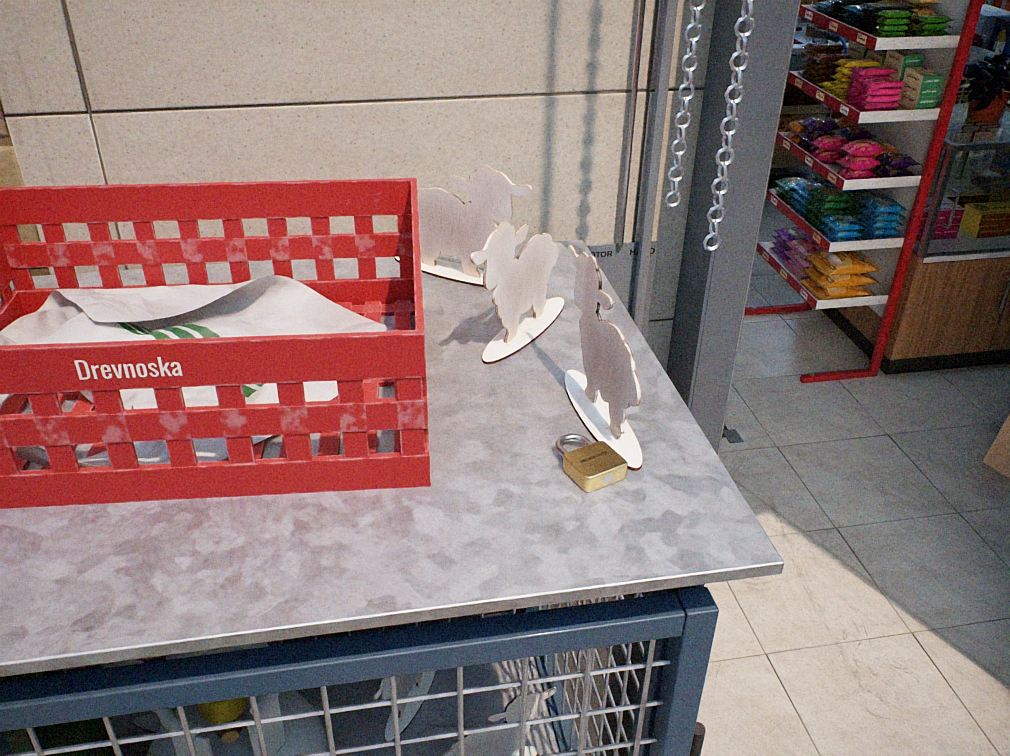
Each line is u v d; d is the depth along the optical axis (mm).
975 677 2225
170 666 626
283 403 641
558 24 972
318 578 612
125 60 912
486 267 790
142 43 907
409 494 686
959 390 3304
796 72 3221
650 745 796
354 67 957
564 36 980
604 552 636
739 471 2892
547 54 987
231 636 571
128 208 853
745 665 2247
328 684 641
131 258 880
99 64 910
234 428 647
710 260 1067
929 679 2219
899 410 3191
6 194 835
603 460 700
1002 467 2897
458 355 856
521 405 787
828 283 3176
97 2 880
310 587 605
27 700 602
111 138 950
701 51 1016
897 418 3150
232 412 640
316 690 1280
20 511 664
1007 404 3232
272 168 999
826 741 2069
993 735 2088
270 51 933
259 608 589
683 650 693
